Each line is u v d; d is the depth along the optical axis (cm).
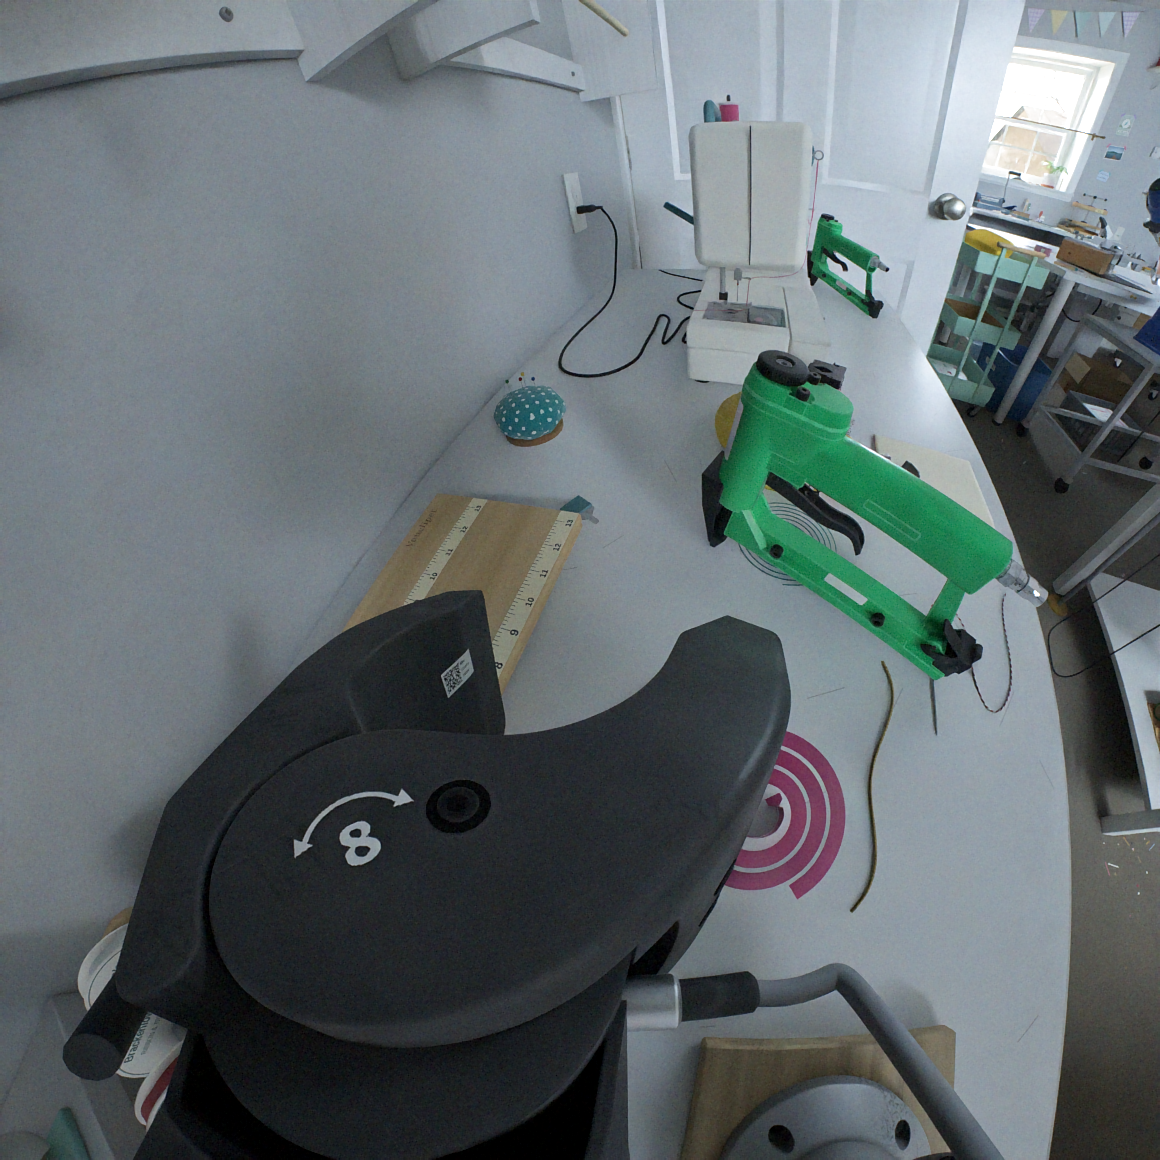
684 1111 10.3
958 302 117.1
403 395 37.8
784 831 18.3
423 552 33.6
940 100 32.3
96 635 16.4
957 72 26.6
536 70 33.0
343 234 24.9
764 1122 8.2
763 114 50.7
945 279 60.2
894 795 17.4
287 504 29.1
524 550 31.4
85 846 14.6
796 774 19.9
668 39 43.2
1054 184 119.0
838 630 24.3
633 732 5.5
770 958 14.4
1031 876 11.5
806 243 28.0
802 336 34.1
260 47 10.8
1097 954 29.4
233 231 17.3
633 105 57.9
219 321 19.3
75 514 14.3
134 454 17.0
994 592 22.1
